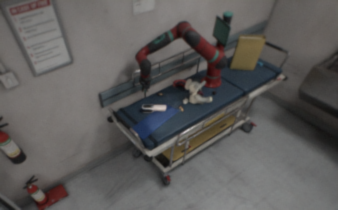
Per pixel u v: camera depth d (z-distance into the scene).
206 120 1.944
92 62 1.750
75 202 2.393
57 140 2.072
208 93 2.146
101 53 1.743
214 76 2.125
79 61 1.682
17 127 1.747
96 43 1.665
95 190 2.471
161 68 2.204
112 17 1.605
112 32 1.681
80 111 2.002
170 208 2.316
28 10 1.289
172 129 1.886
